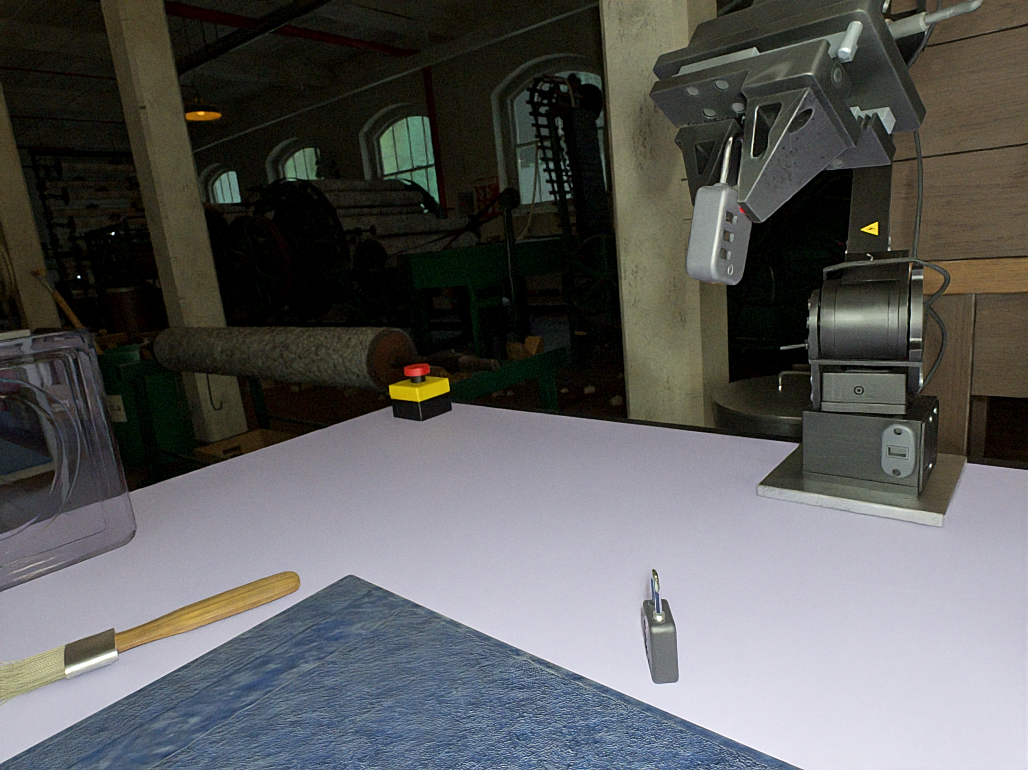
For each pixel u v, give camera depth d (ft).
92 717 1.260
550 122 17.011
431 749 1.094
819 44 0.801
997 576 1.434
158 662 1.445
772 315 12.495
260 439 10.901
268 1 23.163
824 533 1.712
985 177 2.888
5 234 17.260
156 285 26.723
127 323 19.857
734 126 0.983
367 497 2.312
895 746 1.014
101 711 1.275
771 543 1.690
